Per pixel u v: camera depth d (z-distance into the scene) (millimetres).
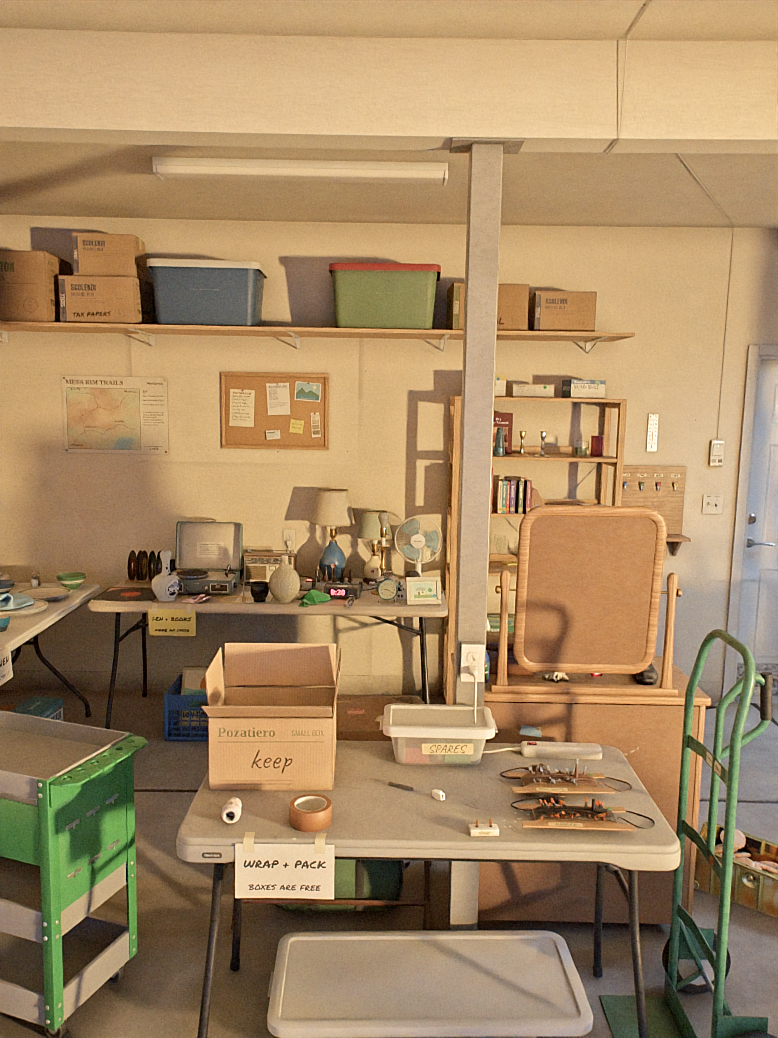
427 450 4991
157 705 4976
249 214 4638
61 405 4959
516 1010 2333
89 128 2382
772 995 2645
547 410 4956
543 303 4577
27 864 2706
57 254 4838
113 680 4445
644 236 4817
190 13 2231
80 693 4759
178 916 2978
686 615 5129
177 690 4679
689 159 3478
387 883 2973
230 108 2372
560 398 4584
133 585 4728
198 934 2881
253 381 4926
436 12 2197
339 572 4865
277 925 2934
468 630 2609
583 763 2501
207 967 2192
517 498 4739
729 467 5002
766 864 3206
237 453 4996
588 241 4821
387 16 2224
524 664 2785
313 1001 2353
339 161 3558
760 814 3790
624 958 2797
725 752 2312
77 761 2367
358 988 2406
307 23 2273
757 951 2851
